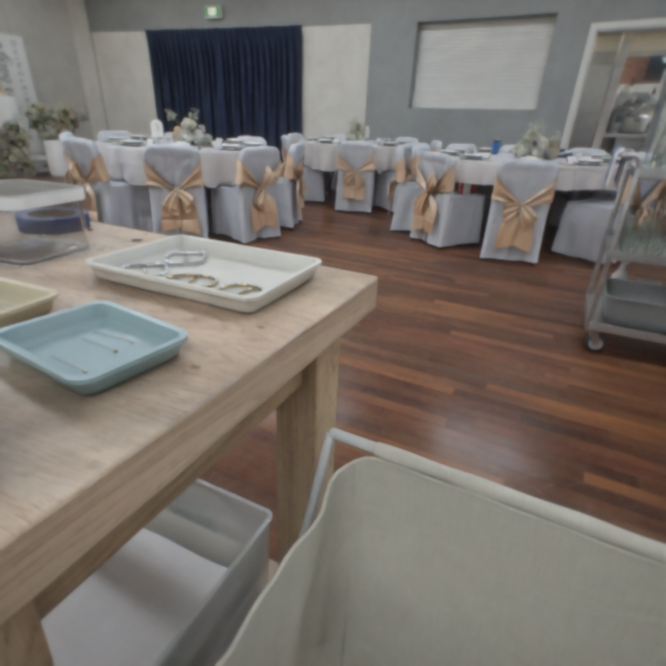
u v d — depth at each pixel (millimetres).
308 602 535
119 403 349
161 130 4404
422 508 513
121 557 805
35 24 8412
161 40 8480
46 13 8531
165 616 716
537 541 461
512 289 3232
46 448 302
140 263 635
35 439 310
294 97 7812
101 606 728
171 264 649
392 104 7060
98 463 291
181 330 418
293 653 511
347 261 3716
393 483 519
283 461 723
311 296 570
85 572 368
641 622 440
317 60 7443
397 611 599
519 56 6265
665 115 5685
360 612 623
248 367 406
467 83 6646
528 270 3660
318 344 522
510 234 3688
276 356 441
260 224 4056
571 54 5886
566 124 6147
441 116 6807
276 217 4167
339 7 7014
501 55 6351
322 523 517
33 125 7027
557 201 5059
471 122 6656
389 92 7019
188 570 786
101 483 284
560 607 472
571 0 5711
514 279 3439
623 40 6878
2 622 249
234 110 8321
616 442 1716
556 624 481
